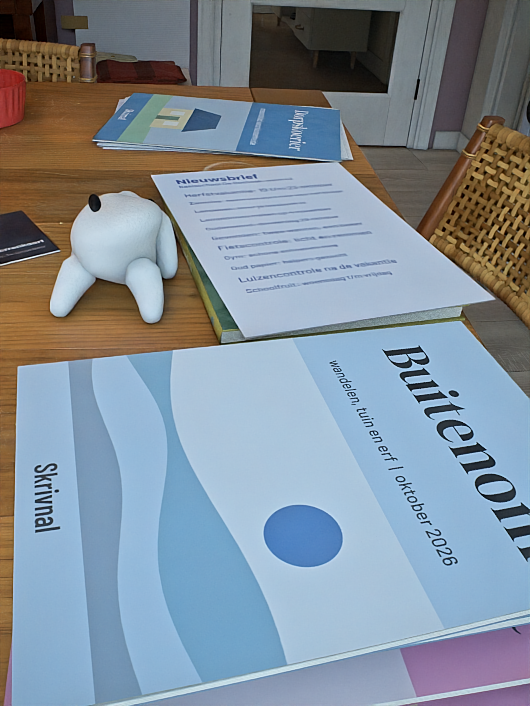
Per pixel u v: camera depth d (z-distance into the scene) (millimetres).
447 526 318
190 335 507
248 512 318
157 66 2517
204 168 779
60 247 606
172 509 316
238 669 254
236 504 321
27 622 263
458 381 410
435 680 282
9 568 334
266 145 835
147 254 525
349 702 273
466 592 289
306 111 962
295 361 416
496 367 425
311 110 967
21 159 770
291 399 387
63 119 892
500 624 286
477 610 282
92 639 260
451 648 295
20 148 798
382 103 3078
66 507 313
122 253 501
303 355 422
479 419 383
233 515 316
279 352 423
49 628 262
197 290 560
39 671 247
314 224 636
